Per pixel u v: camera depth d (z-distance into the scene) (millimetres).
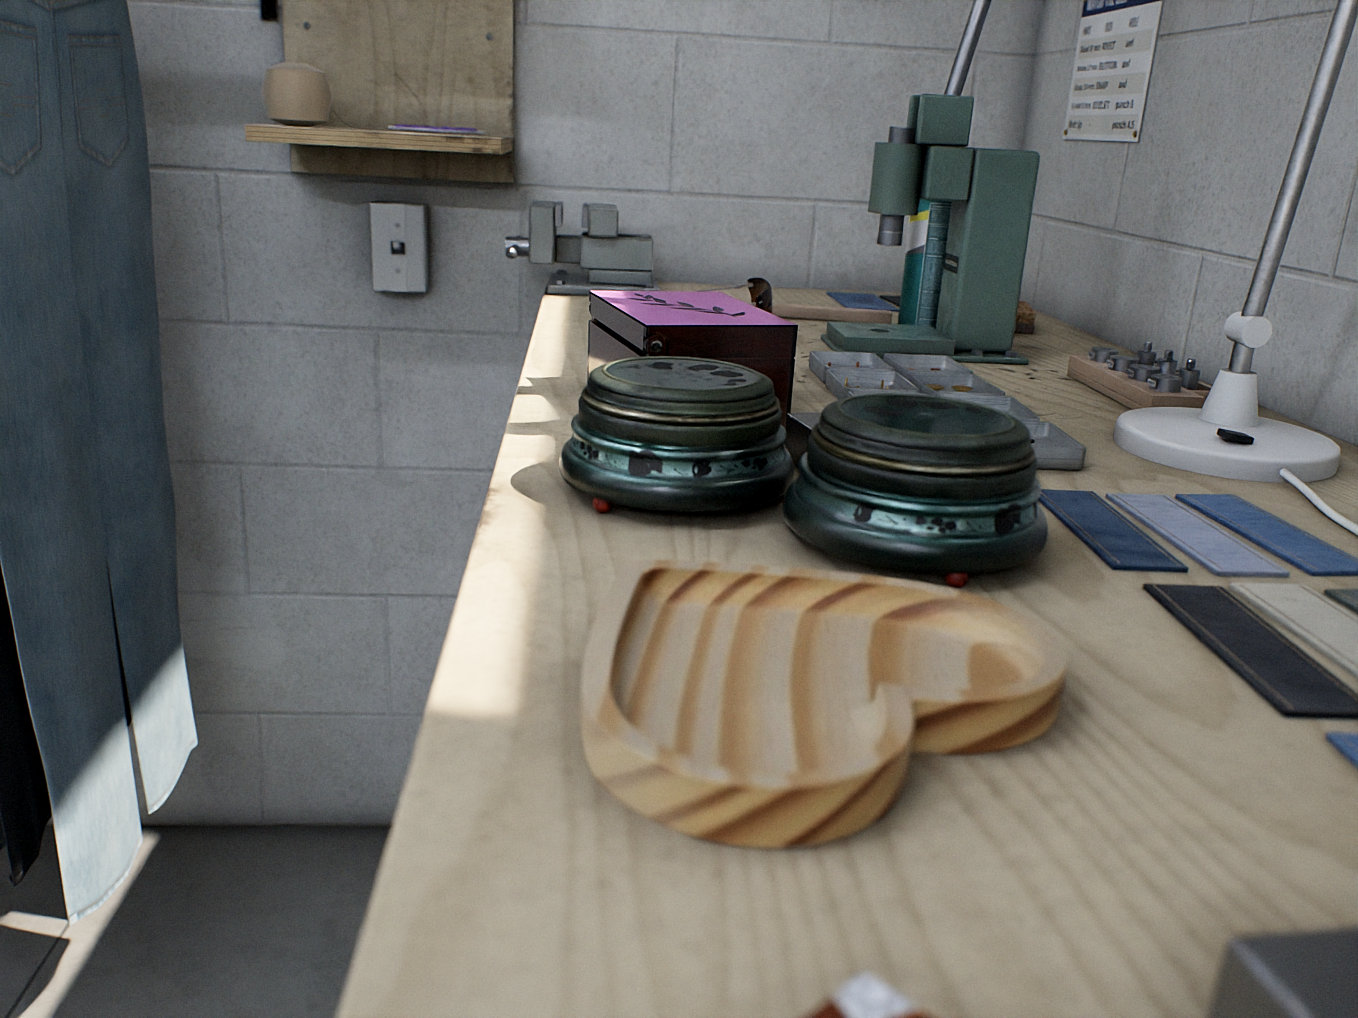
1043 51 1511
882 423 562
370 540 1694
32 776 1347
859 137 1557
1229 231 1060
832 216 1589
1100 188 1331
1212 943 312
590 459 625
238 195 1522
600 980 286
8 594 1152
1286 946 259
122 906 1637
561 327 1183
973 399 900
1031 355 1174
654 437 604
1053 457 756
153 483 1468
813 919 312
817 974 292
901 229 1110
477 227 1558
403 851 331
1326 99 748
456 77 1480
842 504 557
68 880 1294
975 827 358
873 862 338
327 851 1784
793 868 333
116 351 1370
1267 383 995
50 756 1242
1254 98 1026
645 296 897
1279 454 764
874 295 1532
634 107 1523
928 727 396
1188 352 1127
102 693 1328
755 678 432
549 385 922
